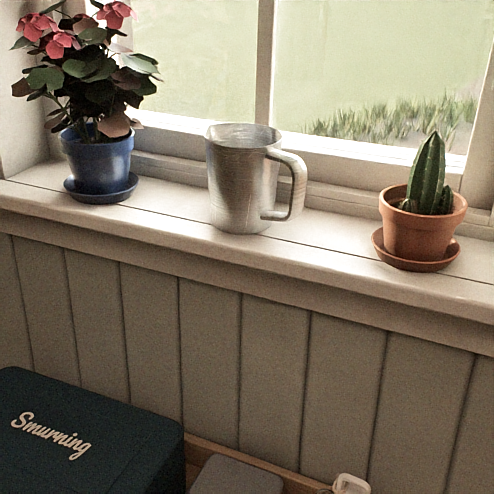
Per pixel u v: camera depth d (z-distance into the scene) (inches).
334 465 34.19
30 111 36.04
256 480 33.59
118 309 36.12
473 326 26.59
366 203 30.94
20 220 35.57
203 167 34.09
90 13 34.30
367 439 32.41
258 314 31.85
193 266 31.67
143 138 35.97
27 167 36.73
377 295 26.36
